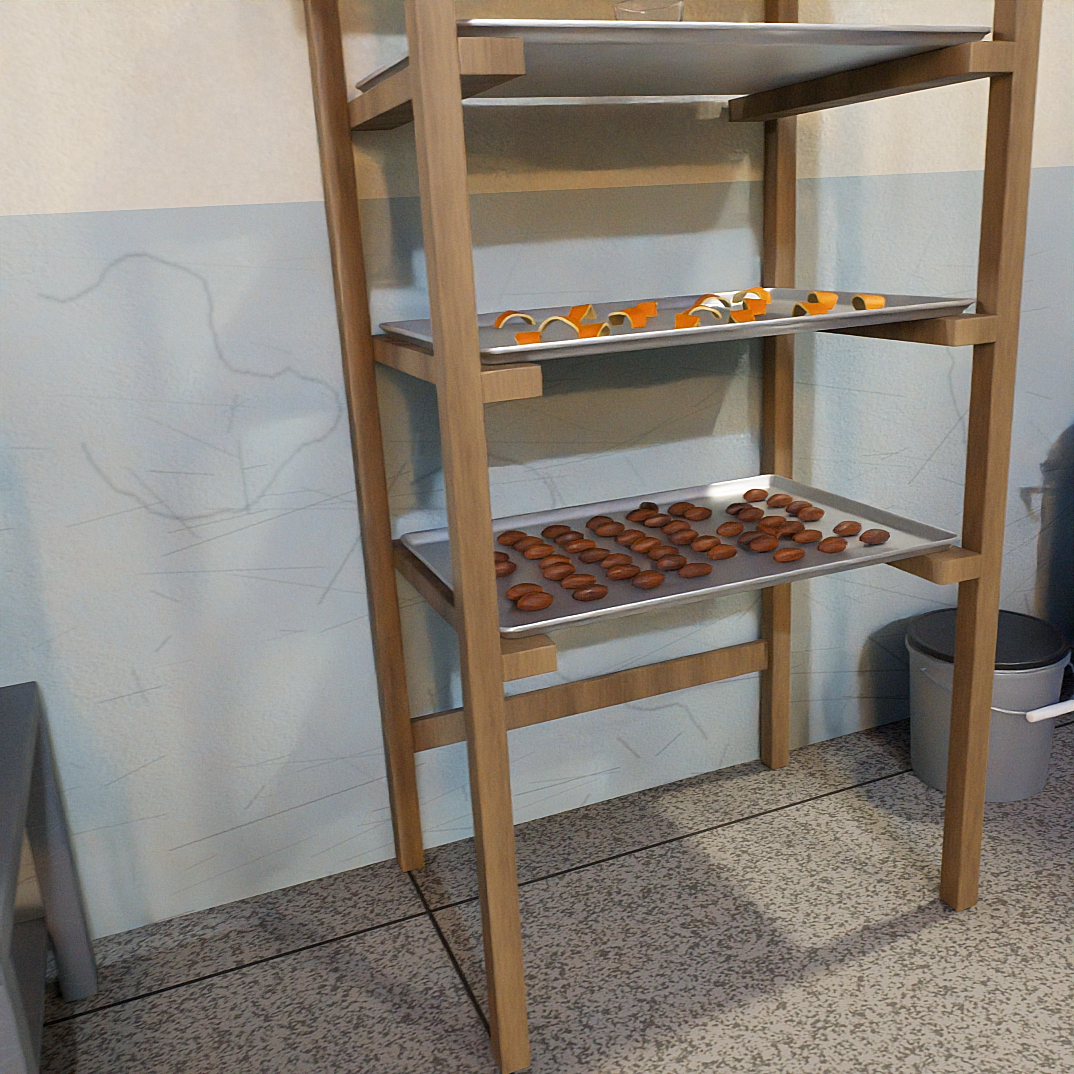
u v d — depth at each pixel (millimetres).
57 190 1199
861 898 1424
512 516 1458
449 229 909
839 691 1838
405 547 1404
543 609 1144
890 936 1347
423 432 1435
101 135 1203
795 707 1809
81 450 1276
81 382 1258
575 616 1076
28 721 1135
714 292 1553
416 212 1359
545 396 1491
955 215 1684
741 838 1577
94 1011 1297
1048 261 1780
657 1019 1230
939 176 1654
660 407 1565
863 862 1502
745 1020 1221
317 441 1383
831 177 1580
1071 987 1242
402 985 1311
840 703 1846
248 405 1338
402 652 1455
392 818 1546
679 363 1559
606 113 1423
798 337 1627
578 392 1508
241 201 1276
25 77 1161
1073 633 2031
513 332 1276
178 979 1345
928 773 1684
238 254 1290
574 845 1585
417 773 1560
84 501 1292
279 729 1461
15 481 1257
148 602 1351
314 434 1379
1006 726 1584
